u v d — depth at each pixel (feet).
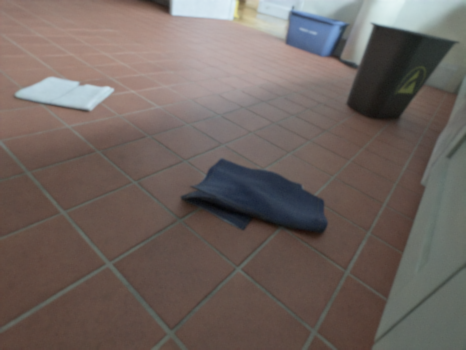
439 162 1.857
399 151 3.459
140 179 2.041
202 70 4.629
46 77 3.163
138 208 1.794
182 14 9.356
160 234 1.658
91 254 1.457
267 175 2.291
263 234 1.827
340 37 8.468
